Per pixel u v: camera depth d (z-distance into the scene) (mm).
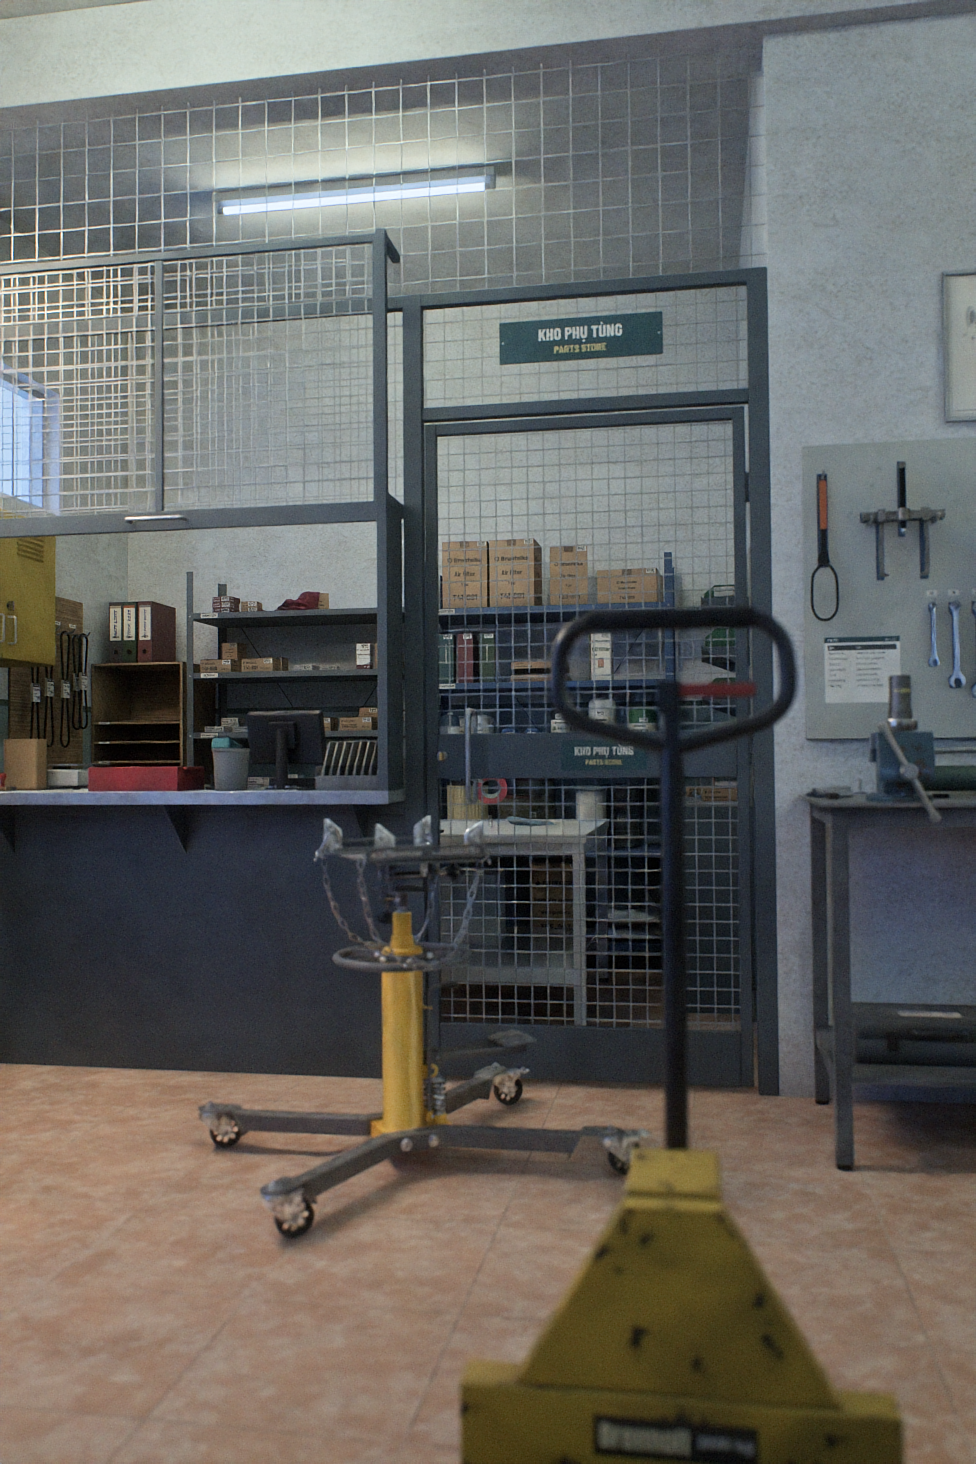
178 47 3735
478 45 3564
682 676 5853
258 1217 2524
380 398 3469
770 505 3448
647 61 3614
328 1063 3654
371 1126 2890
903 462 3323
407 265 5789
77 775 3922
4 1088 3547
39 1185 2726
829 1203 2576
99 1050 3787
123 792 3580
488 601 5661
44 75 3814
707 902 4527
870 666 3363
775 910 3414
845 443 3413
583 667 5940
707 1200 1465
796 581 3427
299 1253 2337
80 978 3805
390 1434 1705
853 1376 1855
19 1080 3635
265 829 3709
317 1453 1660
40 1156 2928
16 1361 1923
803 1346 1412
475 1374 1491
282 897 3694
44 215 5230
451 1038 3576
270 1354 1939
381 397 3468
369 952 2927
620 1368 1446
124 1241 2403
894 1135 3036
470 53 3569
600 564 5938
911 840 3353
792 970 3401
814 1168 2797
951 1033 2850
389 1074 2834
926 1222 2467
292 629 6213
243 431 6290
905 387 3388
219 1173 2796
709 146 4688
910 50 3410
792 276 3452
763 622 1666
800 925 3400
